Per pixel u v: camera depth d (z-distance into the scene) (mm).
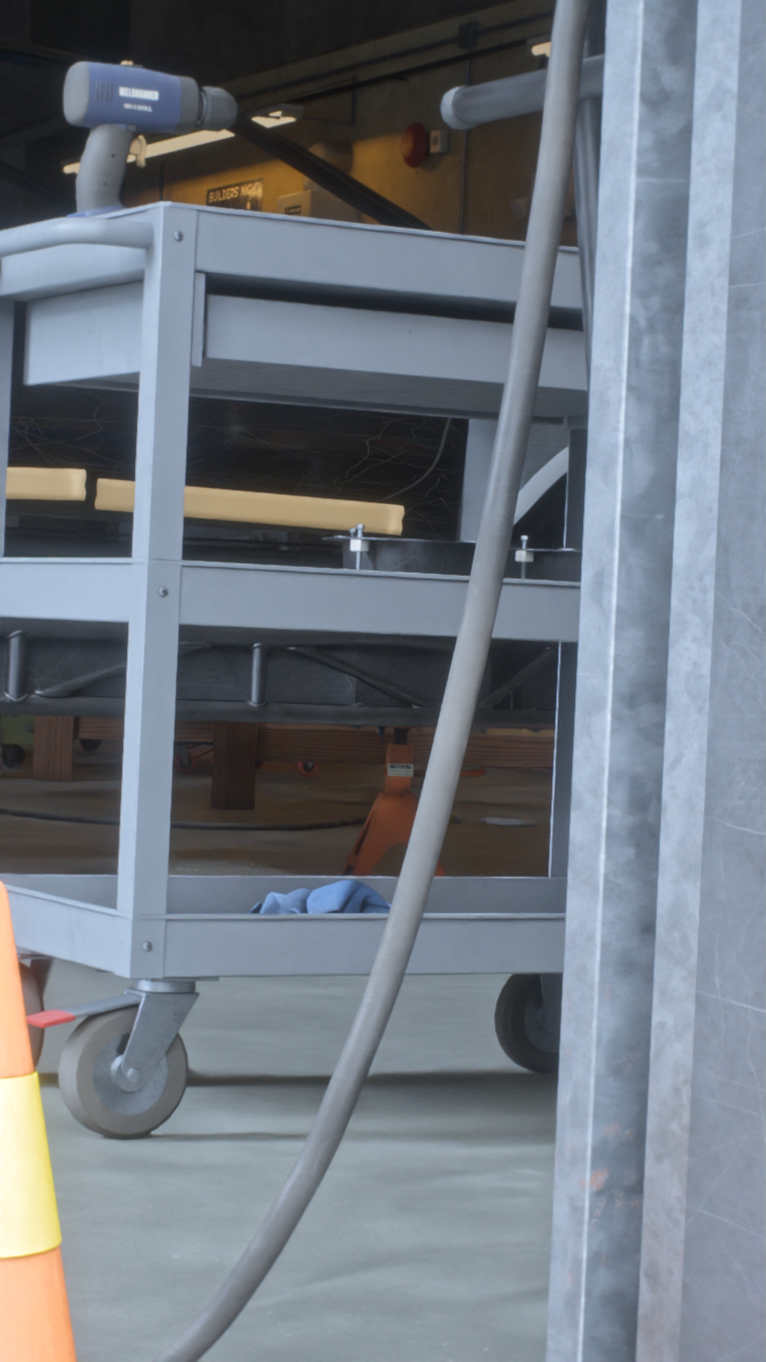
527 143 13788
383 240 3211
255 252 3147
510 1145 3227
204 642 5241
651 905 1469
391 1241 2688
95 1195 2842
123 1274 2503
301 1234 2702
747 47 1374
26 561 3354
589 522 1473
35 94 5773
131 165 17284
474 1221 2798
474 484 5283
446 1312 2416
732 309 1377
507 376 1698
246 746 8970
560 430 5300
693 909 1392
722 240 1389
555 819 3837
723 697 1374
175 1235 2672
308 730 9087
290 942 3189
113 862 6786
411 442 5246
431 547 3389
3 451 3498
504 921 3302
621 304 1456
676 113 1461
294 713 5303
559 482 5740
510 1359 2267
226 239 3132
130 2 17348
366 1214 2808
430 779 1713
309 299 3345
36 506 4994
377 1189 2937
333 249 3186
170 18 17457
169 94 3443
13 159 9970
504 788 10954
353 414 5202
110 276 3210
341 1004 4384
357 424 5206
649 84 1454
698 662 1394
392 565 3395
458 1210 2848
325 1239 2684
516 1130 3327
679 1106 1396
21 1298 1384
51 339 3421
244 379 3426
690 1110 1385
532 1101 3542
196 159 16594
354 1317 2383
